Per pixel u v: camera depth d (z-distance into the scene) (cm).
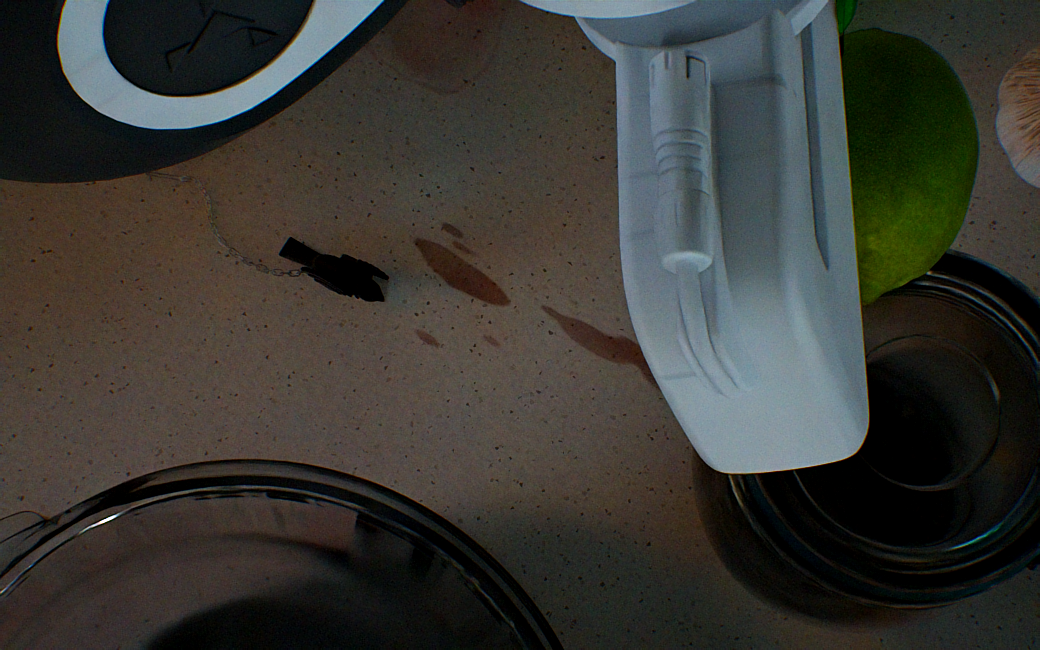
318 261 67.8
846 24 67.0
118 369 68.2
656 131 36.4
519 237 69.5
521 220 69.6
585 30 41.2
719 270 36.2
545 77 70.8
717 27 39.9
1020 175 68.3
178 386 68.1
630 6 35.9
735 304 36.8
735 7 39.9
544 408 68.1
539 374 68.4
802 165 38.2
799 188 37.6
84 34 25.9
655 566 67.0
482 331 68.7
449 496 67.4
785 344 37.3
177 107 27.8
